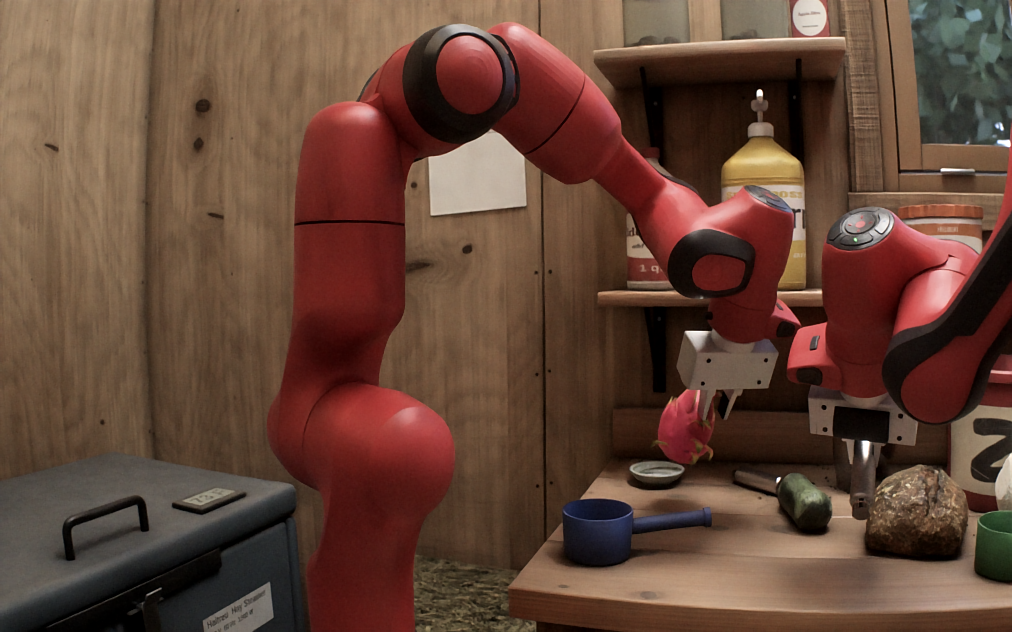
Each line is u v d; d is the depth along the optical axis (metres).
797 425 1.290
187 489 1.308
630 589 0.802
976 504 0.928
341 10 1.603
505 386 1.501
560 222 1.450
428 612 1.241
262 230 1.695
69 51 1.530
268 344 1.701
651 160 1.272
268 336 1.700
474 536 1.538
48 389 1.509
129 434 1.773
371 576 0.650
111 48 1.672
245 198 1.710
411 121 0.670
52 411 1.518
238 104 1.712
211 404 1.773
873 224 0.643
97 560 0.917
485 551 1.531
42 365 1.493
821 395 0.780
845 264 0.649
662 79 1.312
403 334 1.575
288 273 1.673
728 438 1.335
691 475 1.262
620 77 1.302
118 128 1.724
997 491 0.831
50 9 1.447
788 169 1.133
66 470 1.366
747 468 1.174
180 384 1.810
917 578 0.745
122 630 0.926
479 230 1.508
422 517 0.631
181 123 1.781
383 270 0.661
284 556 1.343
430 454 0.609
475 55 0.638
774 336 0.954
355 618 0.652
